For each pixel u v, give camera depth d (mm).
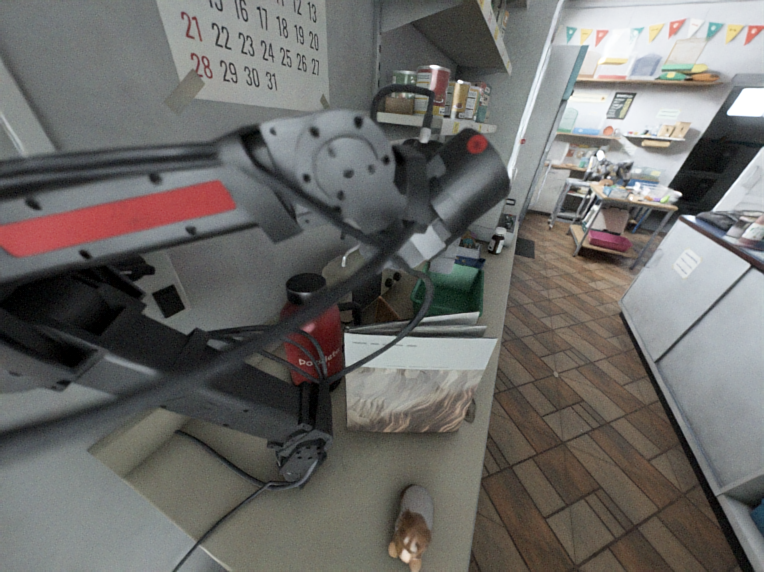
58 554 355
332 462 408
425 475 404
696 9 3563
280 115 456
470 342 332
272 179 142
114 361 199
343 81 571
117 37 266
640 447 1401
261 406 275
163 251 320
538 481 1222
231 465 387
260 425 287
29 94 231
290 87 454
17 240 144
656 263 2063
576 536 1069
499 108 1351
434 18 666
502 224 1227
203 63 333
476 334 362
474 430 470
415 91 246
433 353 340
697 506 1198
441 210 184
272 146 148
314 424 312
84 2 242
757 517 1040
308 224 173
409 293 818
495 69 1166
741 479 1076
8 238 142
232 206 159
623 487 1234
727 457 1168
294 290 384
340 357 492
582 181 3960
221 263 438
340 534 340
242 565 311
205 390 239
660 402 1654
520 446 1349
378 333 331
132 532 441
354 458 415
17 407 280
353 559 322
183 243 165
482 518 1090
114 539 417
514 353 1901
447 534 349
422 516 280
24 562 326
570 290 2737
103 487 379
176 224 156
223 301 463
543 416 1501
